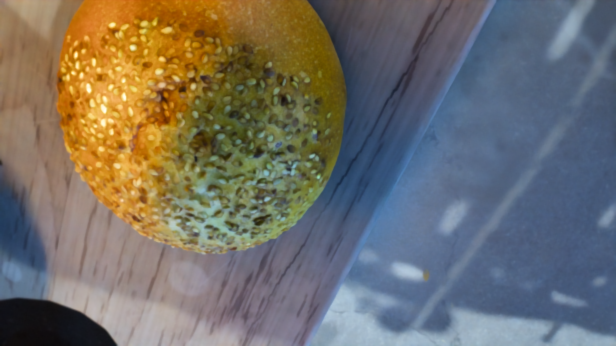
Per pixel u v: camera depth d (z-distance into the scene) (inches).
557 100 36.74
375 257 44.50
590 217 39.68
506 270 42.75
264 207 5.15
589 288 42.05
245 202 5.07
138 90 4.73
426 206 41.75
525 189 39.72
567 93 36.43
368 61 5.67
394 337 47.48
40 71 6.45
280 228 5.60
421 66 5.59
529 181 39.42
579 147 37.73
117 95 4.78
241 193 4.97
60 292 7.88
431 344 47.05
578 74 35.78
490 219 41.21
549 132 37.72
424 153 40.04
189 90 4.67
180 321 7.66
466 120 38.44
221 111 4.69
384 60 5.64
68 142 5.43
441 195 41.16
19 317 1.99
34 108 6.67
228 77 4.65
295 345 7.45
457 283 44.06
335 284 6.92
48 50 6.31
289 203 5.28
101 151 5.04
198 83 4.66
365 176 6.22
